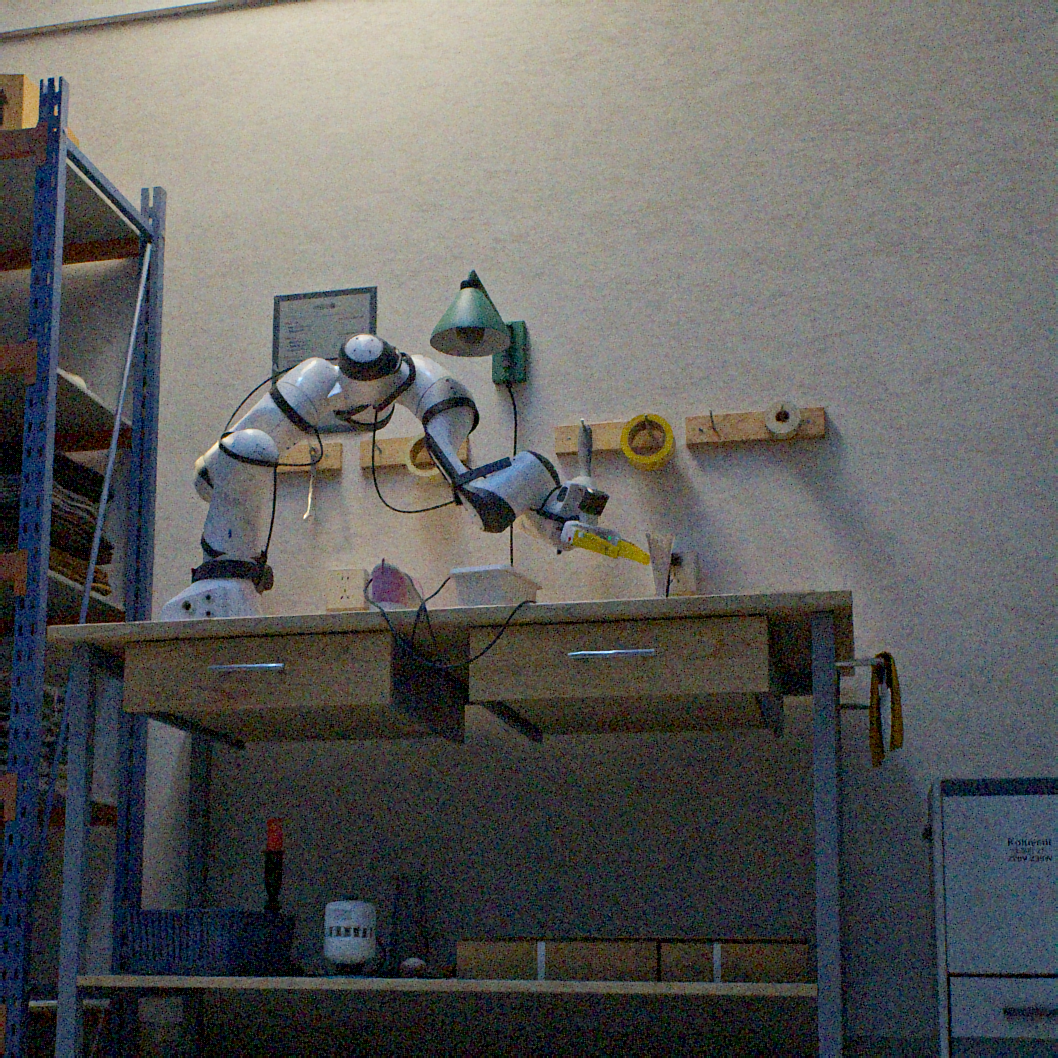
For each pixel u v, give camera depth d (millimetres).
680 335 3397
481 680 2750
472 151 3570
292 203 3663
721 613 2651
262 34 3739
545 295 3483
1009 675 3144
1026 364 3213
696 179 3433
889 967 3129
